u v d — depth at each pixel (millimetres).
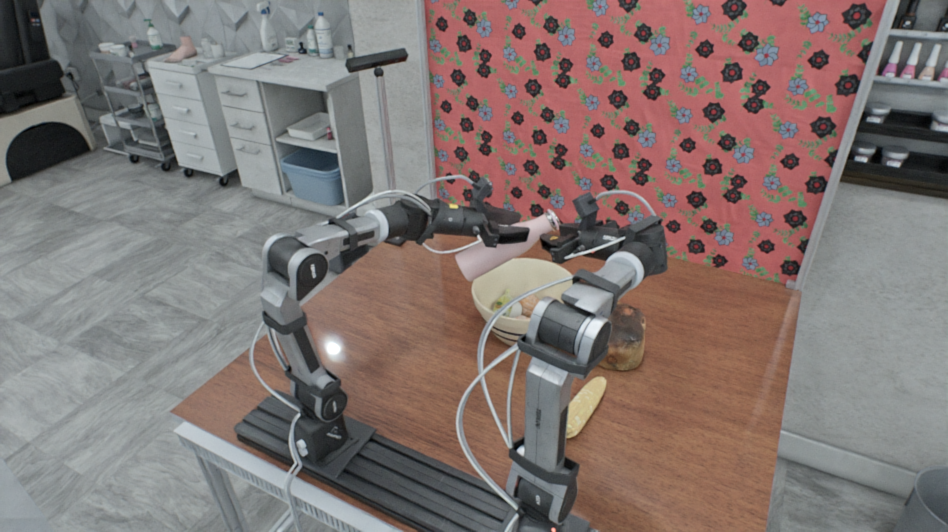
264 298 943
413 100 2117
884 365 1801
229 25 3955
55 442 2271
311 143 3439
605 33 1533
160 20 4231
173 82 3755
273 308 935
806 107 1398
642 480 1129
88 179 4229
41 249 3451
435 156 1989
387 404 1305
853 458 1991
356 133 3413
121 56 3878
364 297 1632
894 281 1669
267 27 3628
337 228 992
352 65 1524
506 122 1798
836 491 2010
